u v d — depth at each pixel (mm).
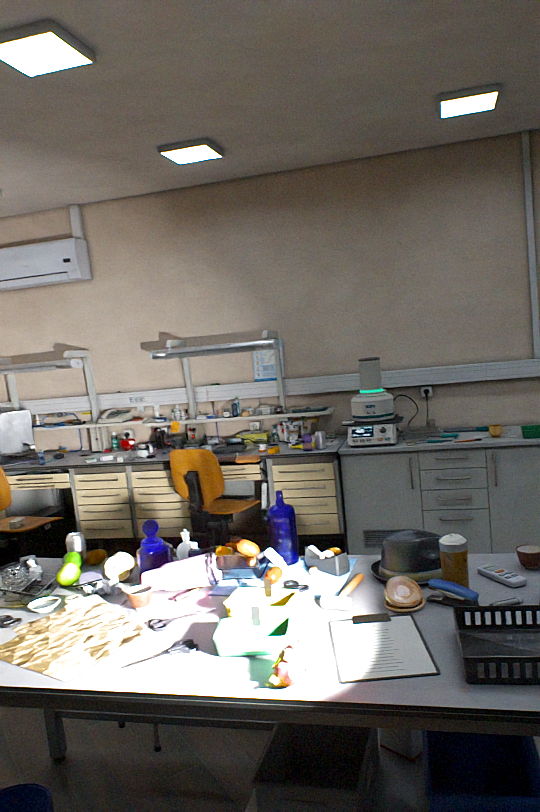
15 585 2096
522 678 1381
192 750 2588
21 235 5182
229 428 4958
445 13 2469
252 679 1517
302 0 2266
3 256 5022
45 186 4385
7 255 5013
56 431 5330
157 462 4436
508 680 1387
